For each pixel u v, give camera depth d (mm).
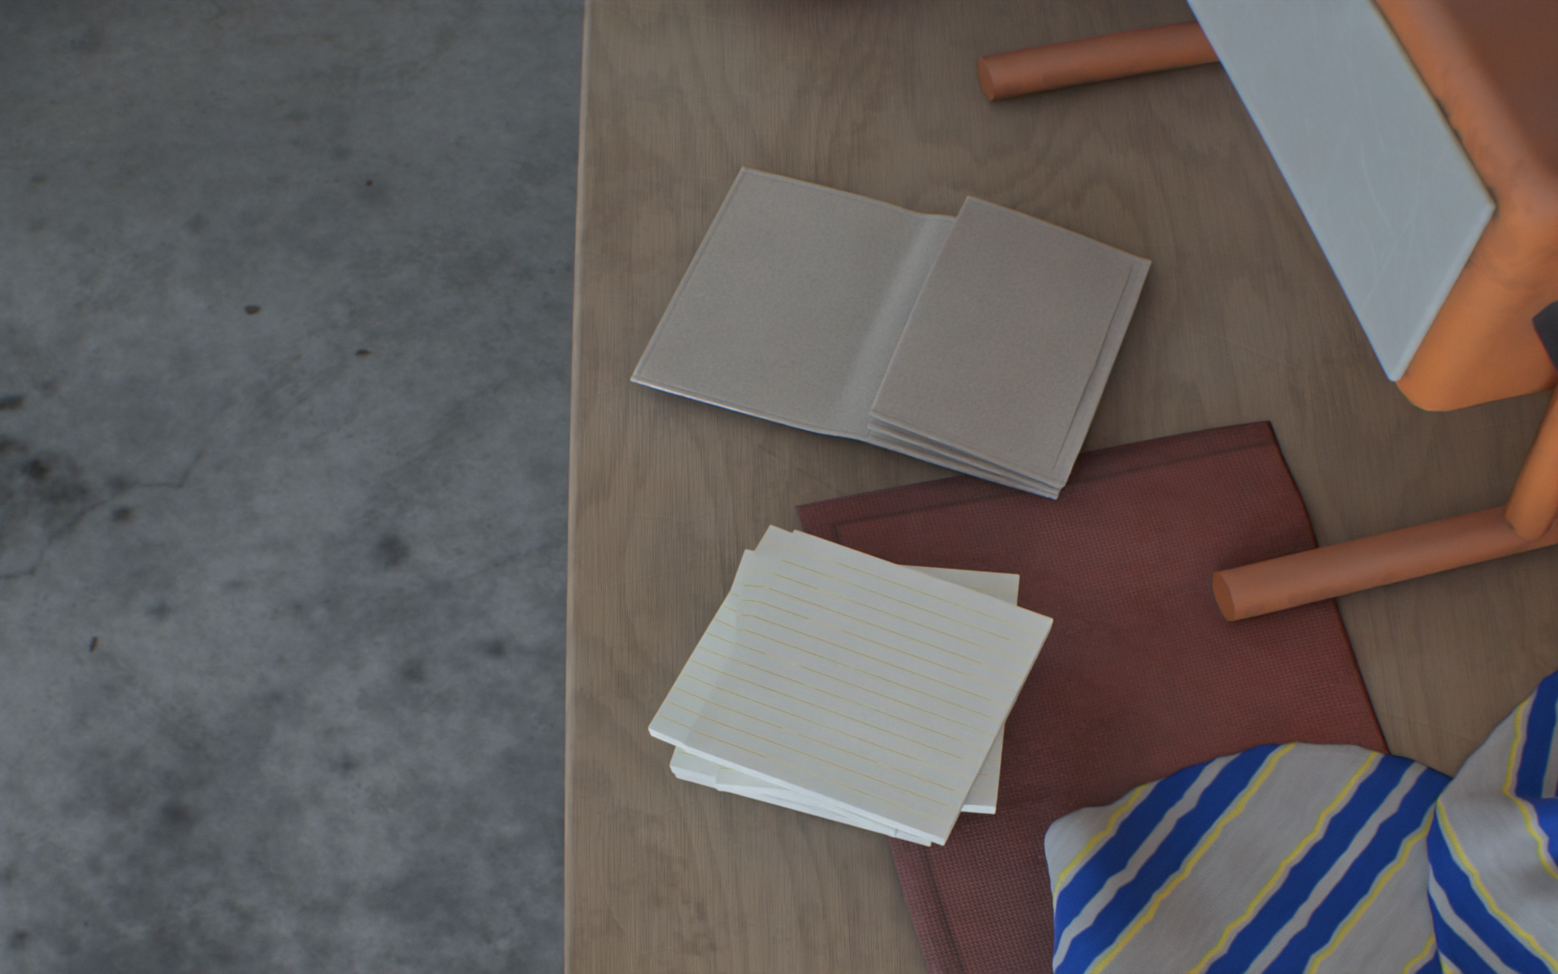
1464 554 652
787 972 624
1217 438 678
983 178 712
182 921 1566
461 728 1616
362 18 1834
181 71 1816
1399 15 513
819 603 614
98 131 1795
